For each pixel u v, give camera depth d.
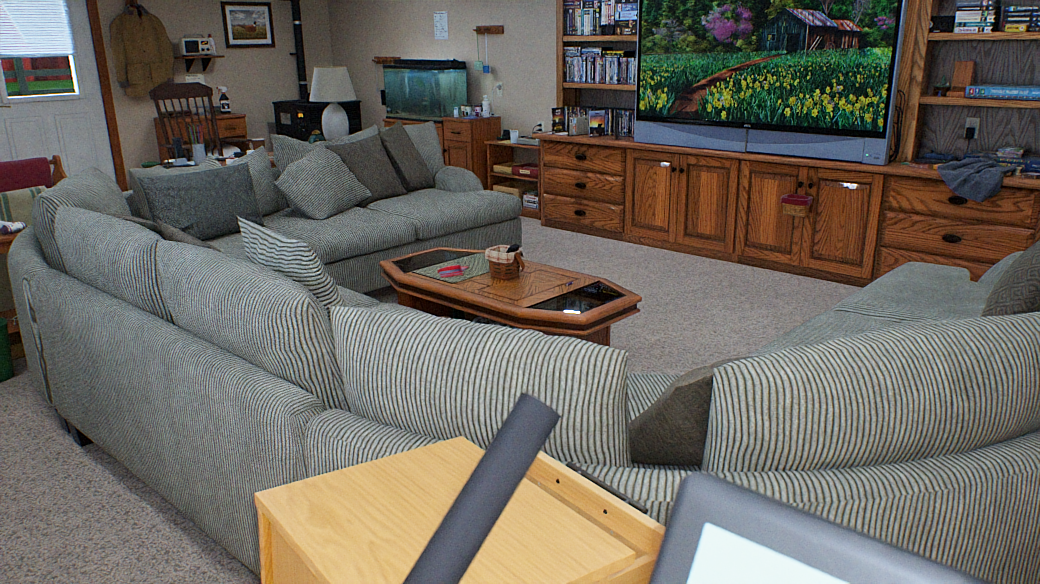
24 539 2.498
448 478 1.038
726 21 4.988
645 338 4.066
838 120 4.670
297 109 7.691
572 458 1.568
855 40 4.503
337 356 1.780
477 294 3.450
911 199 4.491
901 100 4.573
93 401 2.673
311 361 1.954
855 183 4.689
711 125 5.217
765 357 1.502
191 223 4.014
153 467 2.433
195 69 7.529
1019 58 4.400
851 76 4.563
